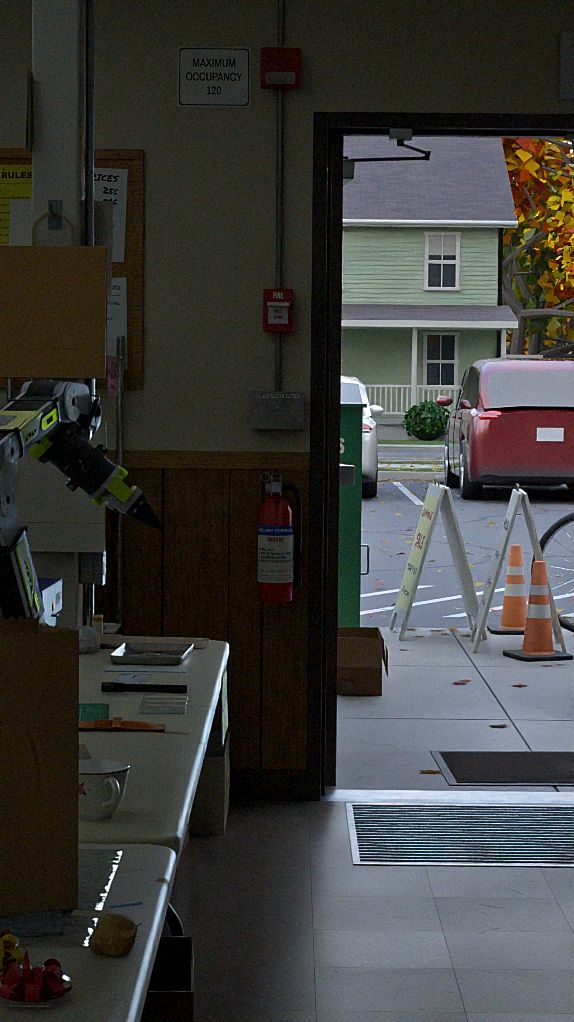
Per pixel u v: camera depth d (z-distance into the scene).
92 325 4.065
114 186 5.951
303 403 5.957
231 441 6.012
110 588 6.040
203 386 6.002
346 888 5.016
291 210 5.968
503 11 5.929
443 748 6.998
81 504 4.088
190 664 3.749
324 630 6.106
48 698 1.940
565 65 5.893
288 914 4.762
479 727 7.443
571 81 5.896
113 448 6.015
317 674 6.054
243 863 5.269
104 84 5.947
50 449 2.763
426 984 4.211
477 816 5.875
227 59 5.939
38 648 1.933
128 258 5.967
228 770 5.823
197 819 5.612
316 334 5.989
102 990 1.714
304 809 5.956
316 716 6.062
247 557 6.032
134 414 6.009
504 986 4.202
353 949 4.469
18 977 1.667
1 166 5.950
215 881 5.074
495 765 6.660
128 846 2.254
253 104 5.949
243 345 5.994
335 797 6.112
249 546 6.030
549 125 5.948
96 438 4.080
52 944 1.854
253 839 5.552
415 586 10.016
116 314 5.973
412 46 5.937
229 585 6.038
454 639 10.080
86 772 2.364
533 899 4.926
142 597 6.041
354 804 6.022
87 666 3.708
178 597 6.041
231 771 6.072
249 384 6.002
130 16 5.934
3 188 5.954
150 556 6.033
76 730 1.956
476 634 10.297
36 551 4.095
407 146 6.032
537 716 7.709
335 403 6.169
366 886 5.038
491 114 5.946
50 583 3.919
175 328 5.992
